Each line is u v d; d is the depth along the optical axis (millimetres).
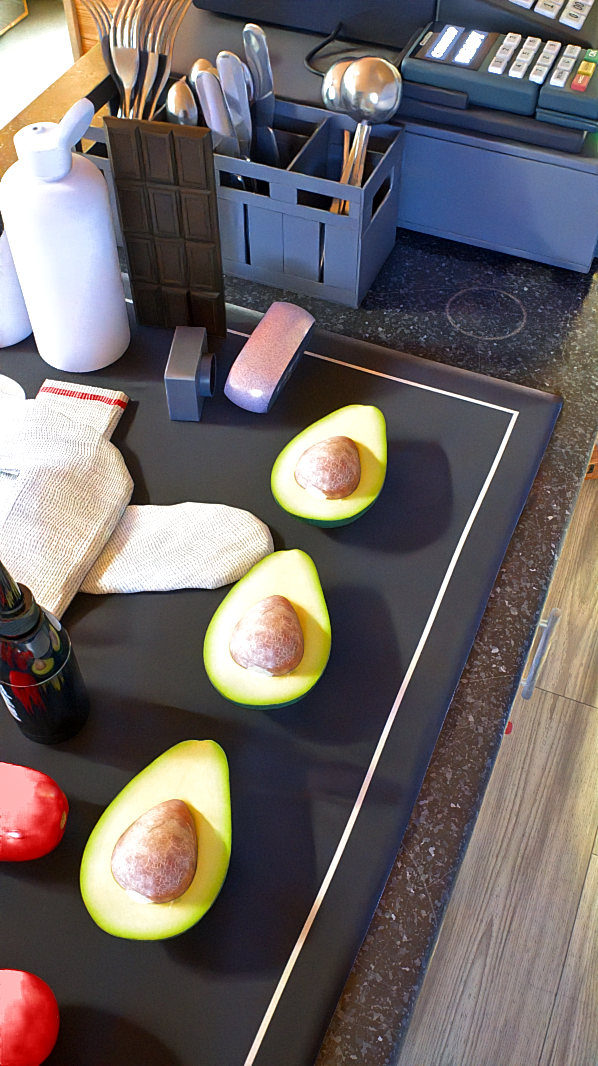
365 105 724
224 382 737
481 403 726
